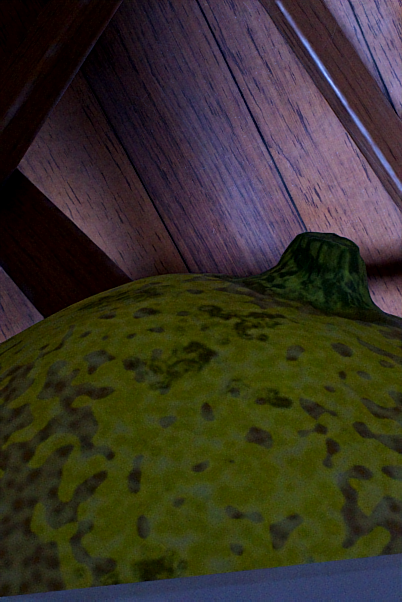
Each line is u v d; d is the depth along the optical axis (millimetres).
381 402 113
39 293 586
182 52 990
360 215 1060
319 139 1026
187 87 1004
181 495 104
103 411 110
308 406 110
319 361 114
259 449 106
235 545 102
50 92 686
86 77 999
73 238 602
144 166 1037
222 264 1081
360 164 1037
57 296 577
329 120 1018
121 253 1075
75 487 106
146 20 977
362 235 1069
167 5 972
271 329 116
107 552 103
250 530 103
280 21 853
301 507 104
